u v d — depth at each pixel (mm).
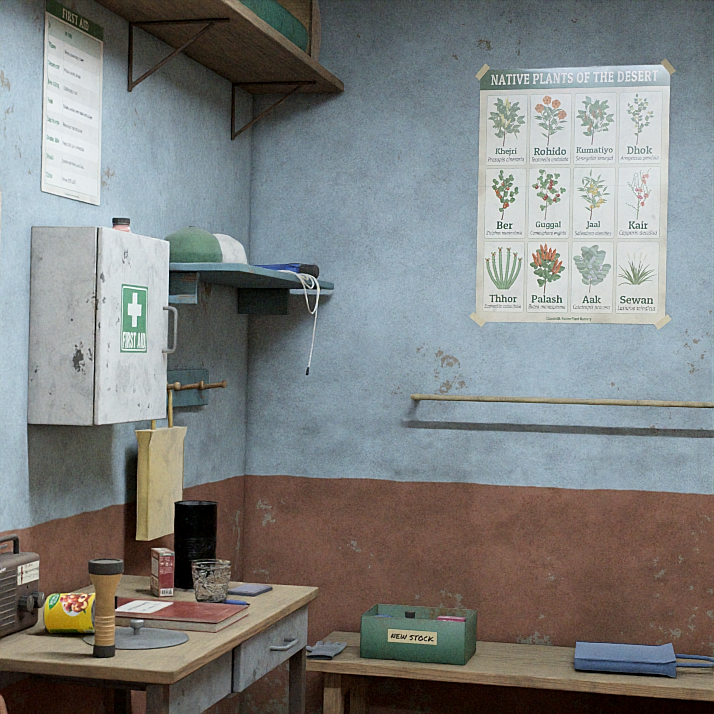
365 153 4345
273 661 3034
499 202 4244
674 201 4122
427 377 4295
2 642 2630
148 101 3608
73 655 2531
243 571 4433
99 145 3317
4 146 2876
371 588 4334
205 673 2670
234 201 4278
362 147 4348
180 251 3551
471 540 4260
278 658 3069
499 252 4243
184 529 3229
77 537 3250
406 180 4314
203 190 4014
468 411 4265
